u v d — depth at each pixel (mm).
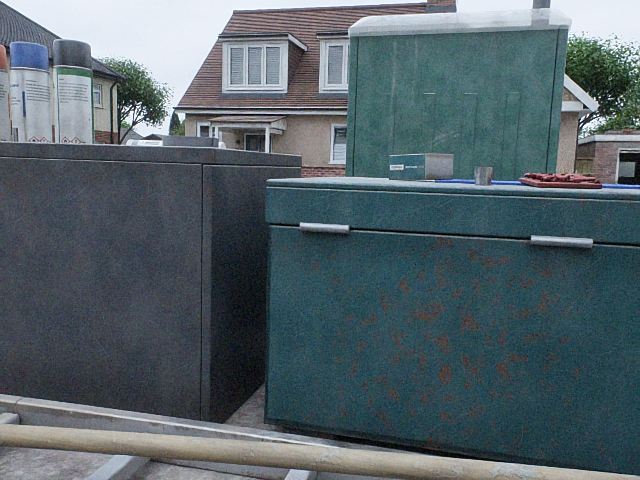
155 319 995
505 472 616
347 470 659
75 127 1044
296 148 17593
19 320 1068
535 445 872
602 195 809
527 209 836
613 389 836
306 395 960
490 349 874
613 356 831
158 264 982
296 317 949
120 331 1015
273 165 1225
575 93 14015
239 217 1060
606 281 822
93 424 933
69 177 1007
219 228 979
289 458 676
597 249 820
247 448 694
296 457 674
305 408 963
